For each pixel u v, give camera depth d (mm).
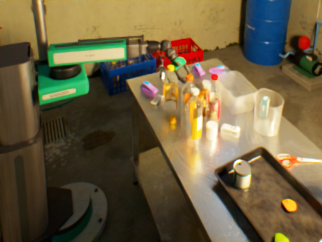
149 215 2163
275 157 1526
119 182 2379
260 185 1429
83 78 1754
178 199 2040
